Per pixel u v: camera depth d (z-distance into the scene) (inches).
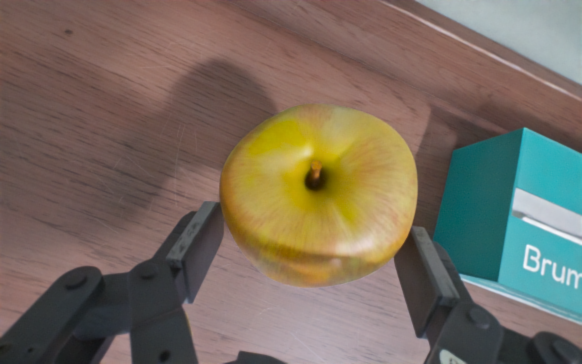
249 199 3.80
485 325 2.89
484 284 8.89
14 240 7.71
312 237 3.57
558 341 2.79
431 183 10.50
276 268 3.79
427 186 10.45
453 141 10.98
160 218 8.51
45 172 8.11
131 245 8.24
